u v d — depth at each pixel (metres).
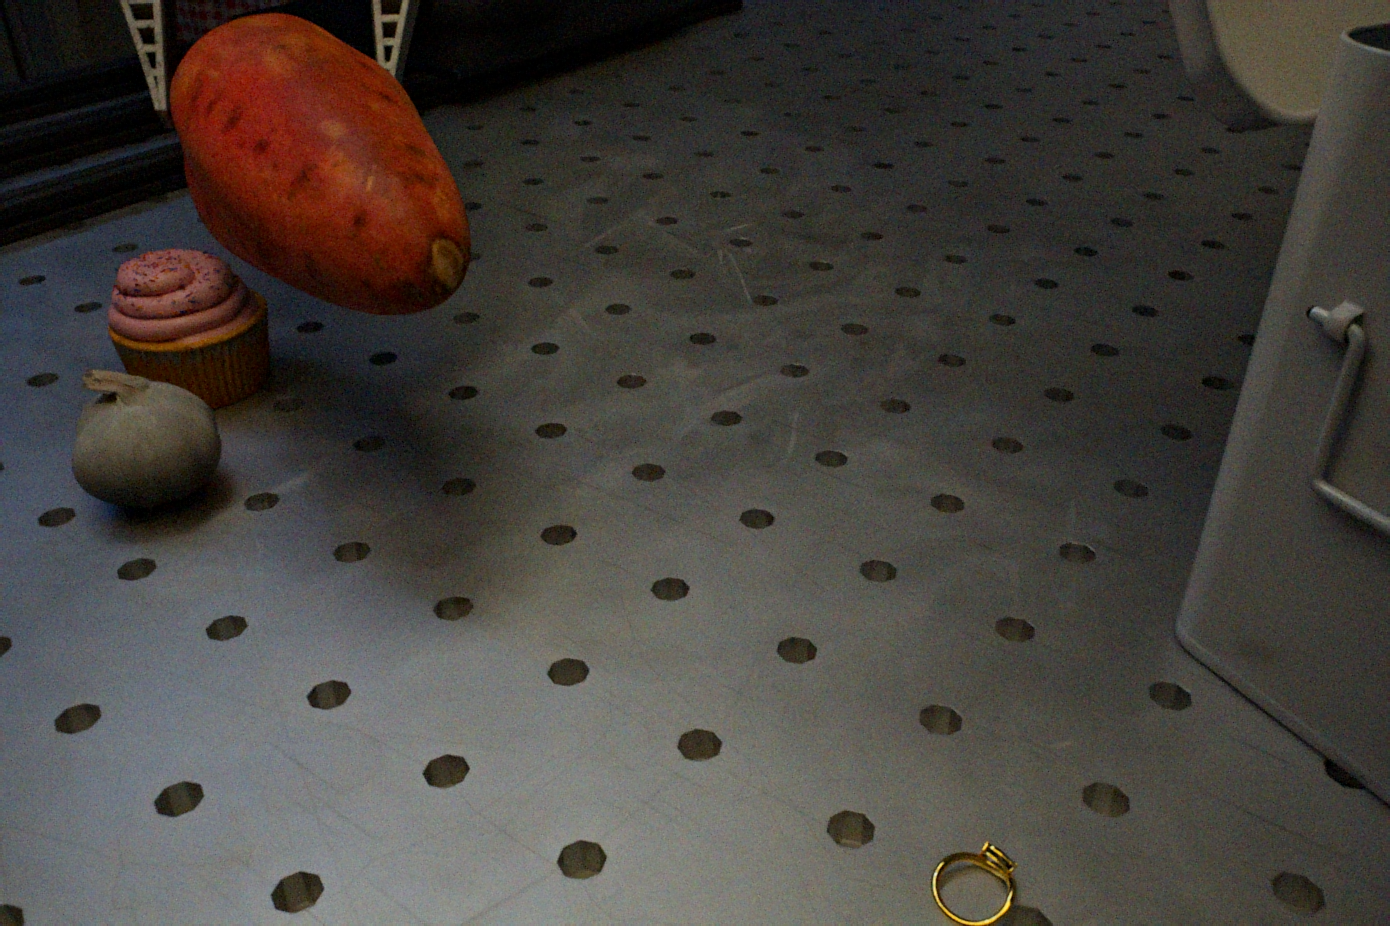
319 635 0.390
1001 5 1.110
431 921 0.302
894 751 0.350
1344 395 0.308
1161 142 0.795
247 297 0.513
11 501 0.451
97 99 0.852
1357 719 0.336
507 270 0.623
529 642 0.388
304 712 0.361
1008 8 1.100
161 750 0.349
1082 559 0.436
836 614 0.400
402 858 0.318
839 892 0.310
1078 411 0.509
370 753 0.348
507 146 0.782
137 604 0.402
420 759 0.346
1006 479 0.466
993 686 0.372
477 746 0.351
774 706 0.365
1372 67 0.284
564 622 0.396
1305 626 0.343
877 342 0.560
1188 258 0.641
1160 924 0.302
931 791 0.338
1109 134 0.808
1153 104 0.864
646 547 0.430
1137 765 0.346
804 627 0.394
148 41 0.486
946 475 0.469
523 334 0.564
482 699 0.366
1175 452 0.483
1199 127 0.821
